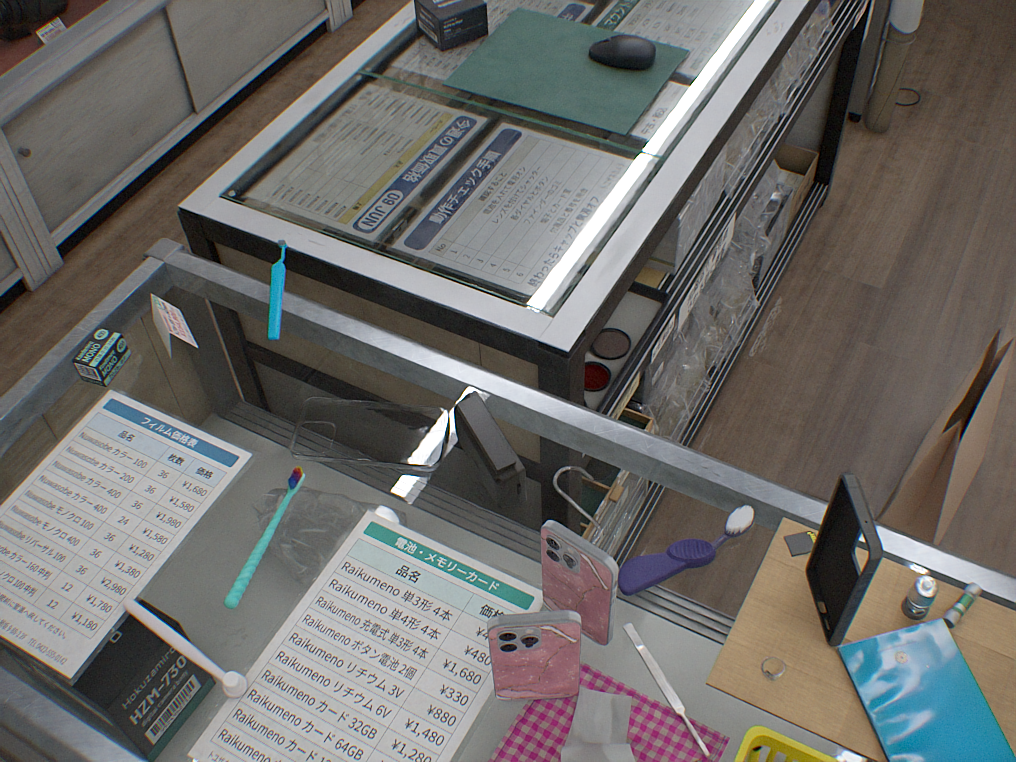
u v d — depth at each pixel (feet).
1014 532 6.849
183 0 9.000
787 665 3.098
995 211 8.933
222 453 3.683
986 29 10.848
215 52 9.625
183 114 9.626
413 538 3.435
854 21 7.109
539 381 4.154
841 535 3.011
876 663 3.062
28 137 8.102
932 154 9.461
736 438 7.428
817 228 8.836
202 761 2.962
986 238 8.711
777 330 8.088
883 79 9.263
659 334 5.165
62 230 8.704
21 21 8.040
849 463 7.258
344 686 3.106
